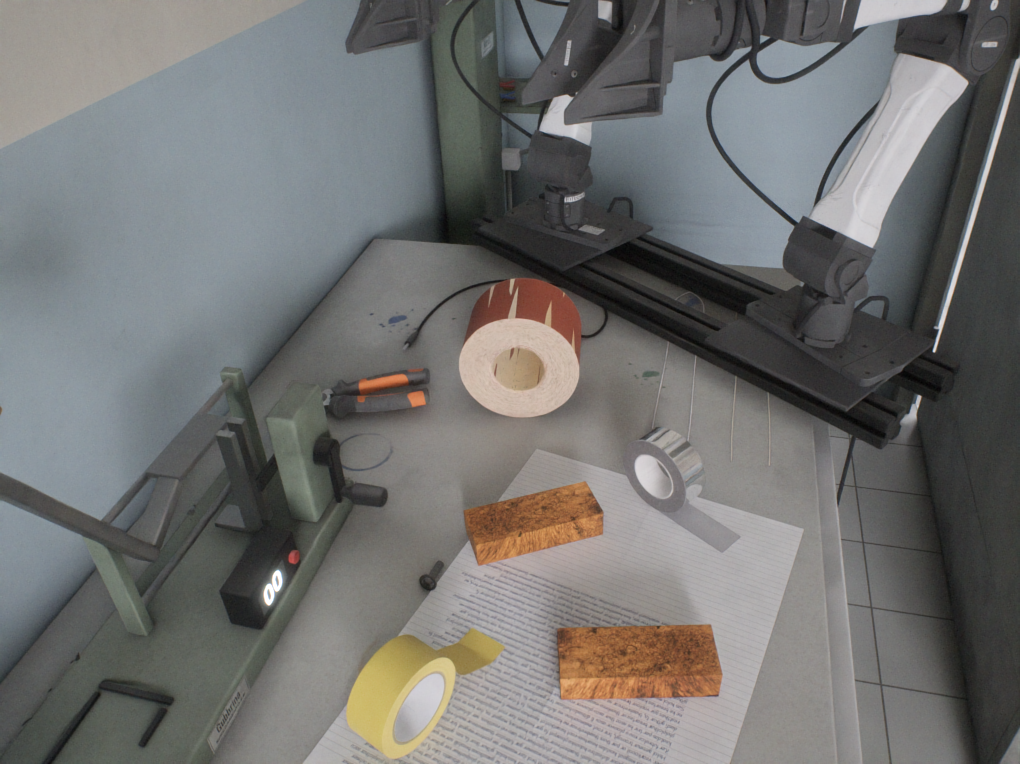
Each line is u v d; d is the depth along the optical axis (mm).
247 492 762
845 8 725
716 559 793
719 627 729
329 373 1085
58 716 652
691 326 1063
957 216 2021
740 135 2097
